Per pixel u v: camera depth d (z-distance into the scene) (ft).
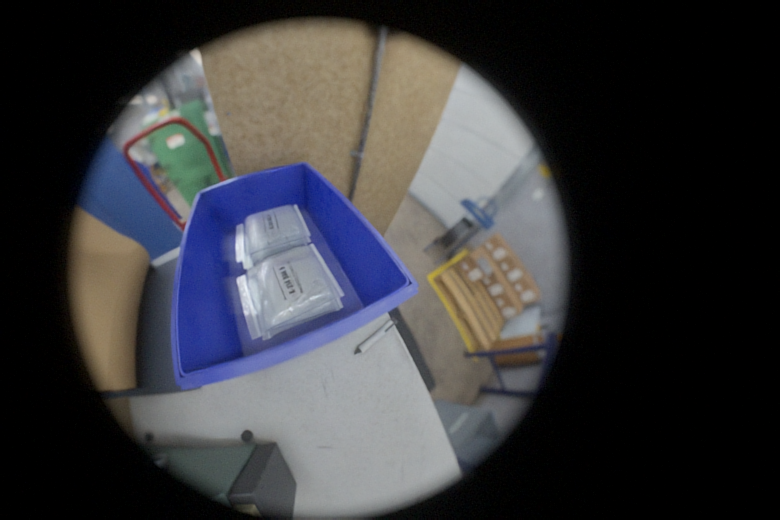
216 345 0.582
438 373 2.828
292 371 0.787
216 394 0.655
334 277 1.121
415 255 4.926
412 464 0.404
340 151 1.180
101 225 0.416
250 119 0.691
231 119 0.634
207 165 4.667
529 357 1.431
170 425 0.450
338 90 0.671
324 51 0.394
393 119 0.964
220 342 0.628
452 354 3.055
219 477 0.211
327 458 0.488
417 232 5.620
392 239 5.289
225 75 0.373
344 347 0.873
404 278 0.530
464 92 1.979
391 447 0.502
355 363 0.819
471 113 2.334
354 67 0.516
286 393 0.713
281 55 0.373
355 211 0.717
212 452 0.379
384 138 1.149
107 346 0.315
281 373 0.777
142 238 1.230
